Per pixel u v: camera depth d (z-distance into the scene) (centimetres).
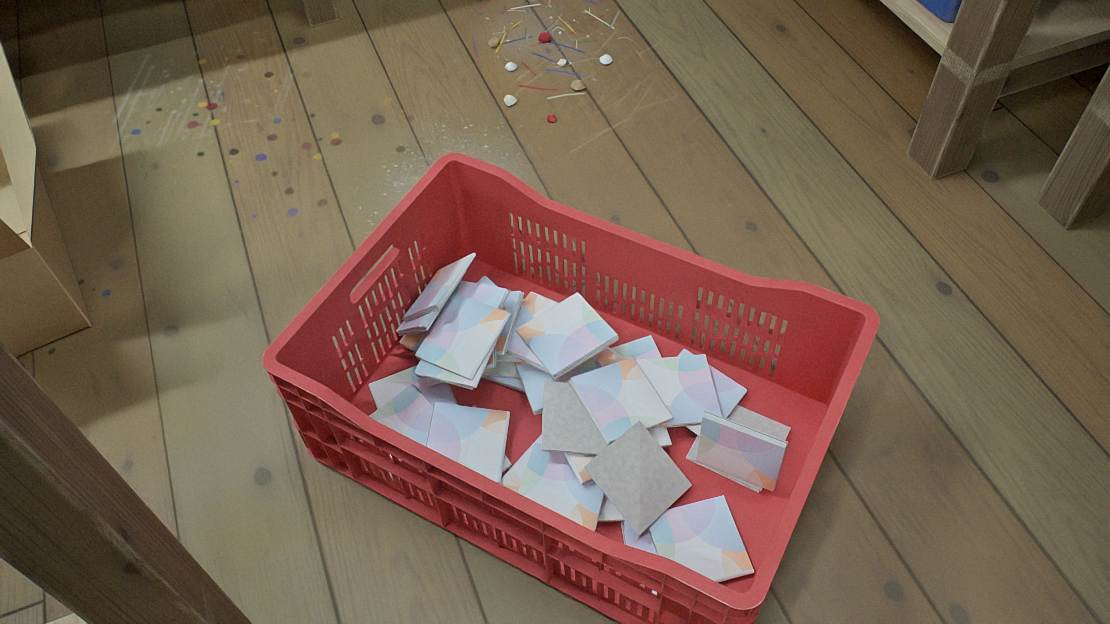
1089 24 134.3
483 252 133.5
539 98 160.9
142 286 136.8
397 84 164.7
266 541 110.7
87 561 67.7
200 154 154.6
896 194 143.3
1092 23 134.4
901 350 124.9
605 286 133.7
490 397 120.7
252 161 153.2
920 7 138.3
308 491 114.7
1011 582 104.4
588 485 109.0
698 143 152.2
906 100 157.2
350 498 113.8
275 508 113.4
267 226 143.7
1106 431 116.0
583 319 119.7
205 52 172.7
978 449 115.1
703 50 167.8
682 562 104.5
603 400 113.5
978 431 116.7
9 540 62.3
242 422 121.3
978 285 131.4
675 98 159.6
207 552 110.0
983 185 143.9
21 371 59.6
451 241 129.9
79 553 66.5
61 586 68.8
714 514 108.0
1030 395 119.7
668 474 109.9
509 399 120.4
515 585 106.2
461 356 114.8
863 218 140.4
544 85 163.1
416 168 150.8
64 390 125.5
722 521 107.5
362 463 112.3
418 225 119.8
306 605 105.6
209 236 142.7
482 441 114.4
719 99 159.0
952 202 141.8
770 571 84.5
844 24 171.3
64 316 128.3
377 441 100.4
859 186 144.7
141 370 127.2
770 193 144.4
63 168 153.7
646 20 174.2
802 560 106.9
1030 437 115.9
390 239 114.8
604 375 116.0
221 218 145.1
